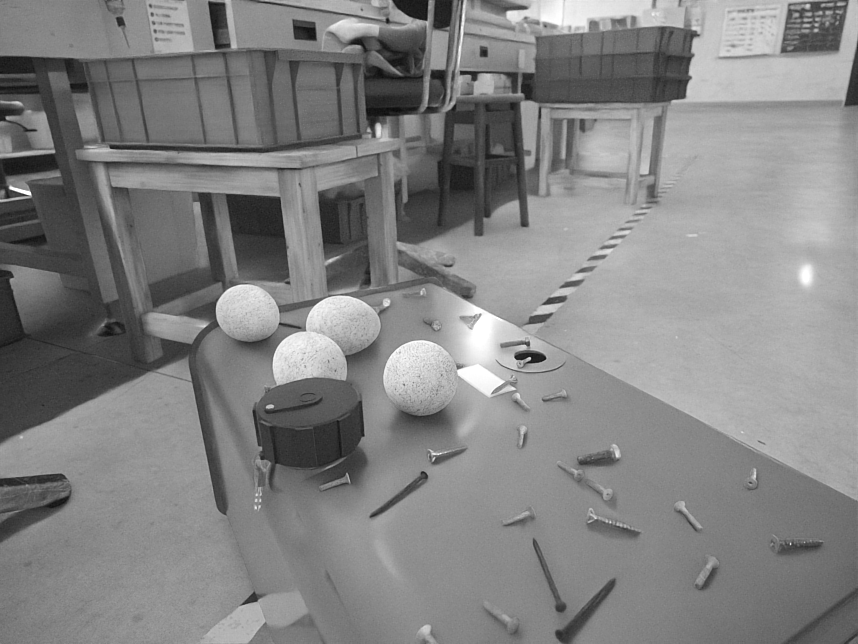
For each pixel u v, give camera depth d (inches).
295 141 37.17
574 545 13.28
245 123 35.04
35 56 41.08
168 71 36.31
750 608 11.57
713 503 14.48
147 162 39.28
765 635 11.00
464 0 55.25
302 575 14.21
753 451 16.46
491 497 14.90
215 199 51.35
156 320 45.38
